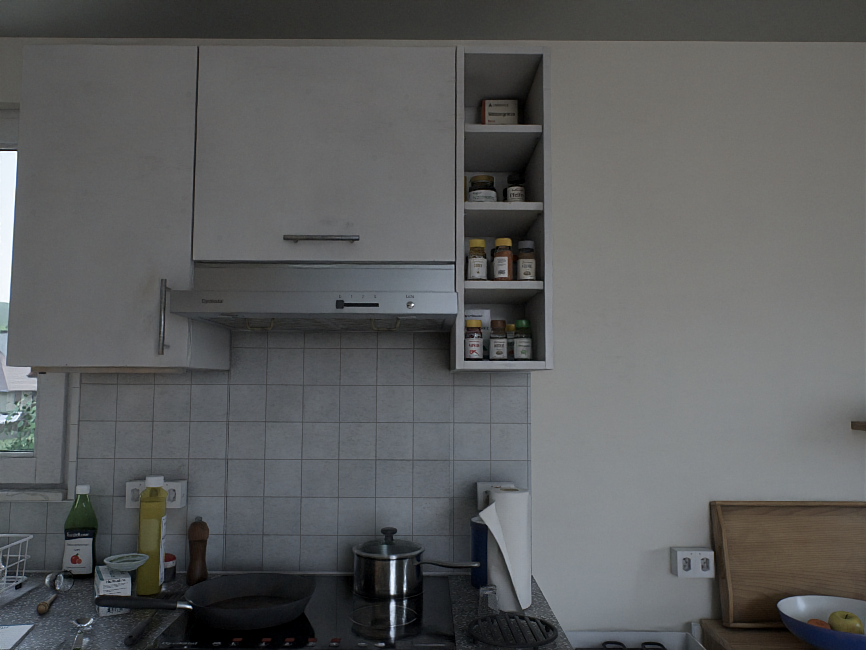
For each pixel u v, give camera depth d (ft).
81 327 5.336
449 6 6.144
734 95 6.704
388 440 6.413
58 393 6.562
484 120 6.324
